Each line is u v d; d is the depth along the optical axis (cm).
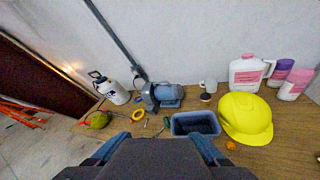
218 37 56.1
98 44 81.0
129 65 91.1
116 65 95.4
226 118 44.1
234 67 51.3
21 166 197.3
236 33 52.5
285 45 51.4
